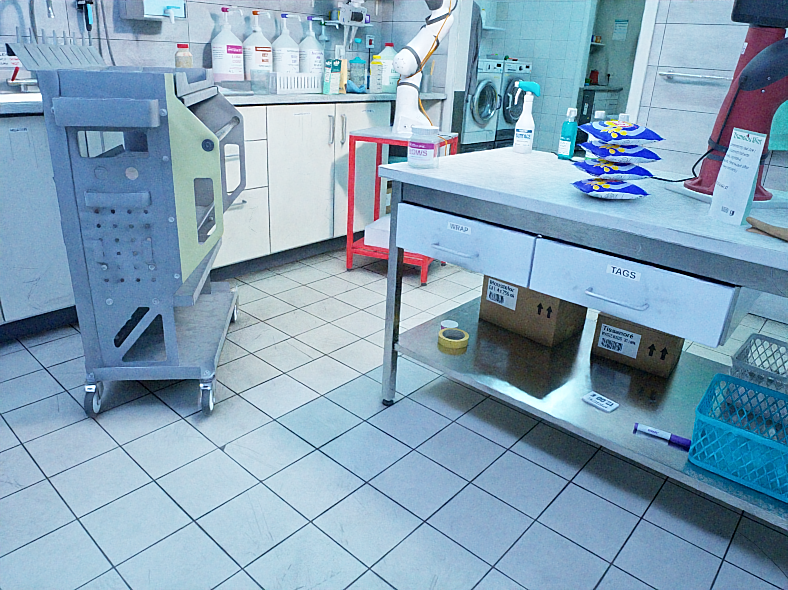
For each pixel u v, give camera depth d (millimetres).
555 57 6304
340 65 2950
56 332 2272
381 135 2746
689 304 1150
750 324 2678
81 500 1432
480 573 1289
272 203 2874
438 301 2761
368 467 1615
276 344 2274
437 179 1487
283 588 1227
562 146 1871
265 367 2103
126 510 1411
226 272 2882
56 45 1674
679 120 2791
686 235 1111
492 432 1796
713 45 2606
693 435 1297
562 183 1502
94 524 1362
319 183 3073
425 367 2160
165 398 1882
